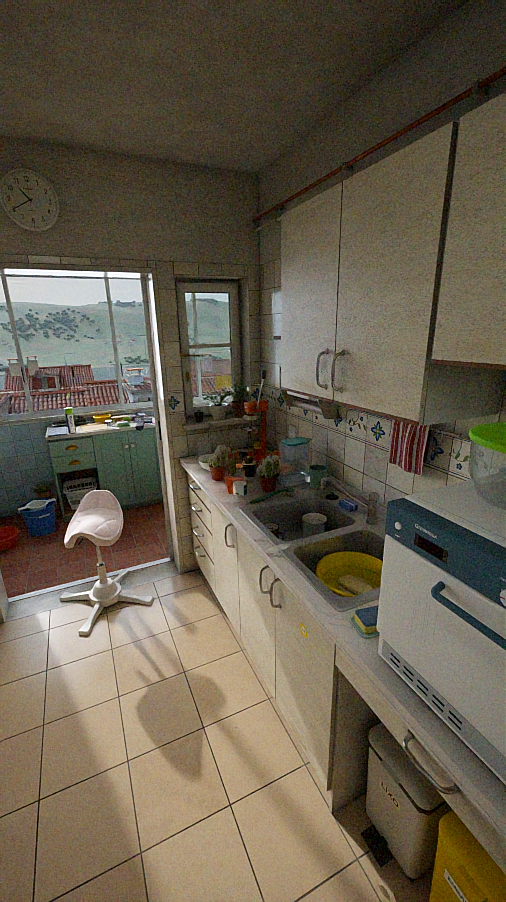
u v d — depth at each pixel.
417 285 1.010
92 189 2.015
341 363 1.344
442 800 1.141
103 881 1.278
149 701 1.894
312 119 1.734
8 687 1.986
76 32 1.198
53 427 3.676
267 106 1.624
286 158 2.046
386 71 1.401
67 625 2.397
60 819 1.443
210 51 1.294
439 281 0.972
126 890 1.256
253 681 1.988
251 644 1.937
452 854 1.040
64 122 1.711
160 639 2.271
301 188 1.966
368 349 1.212
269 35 1.229
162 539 3.354
